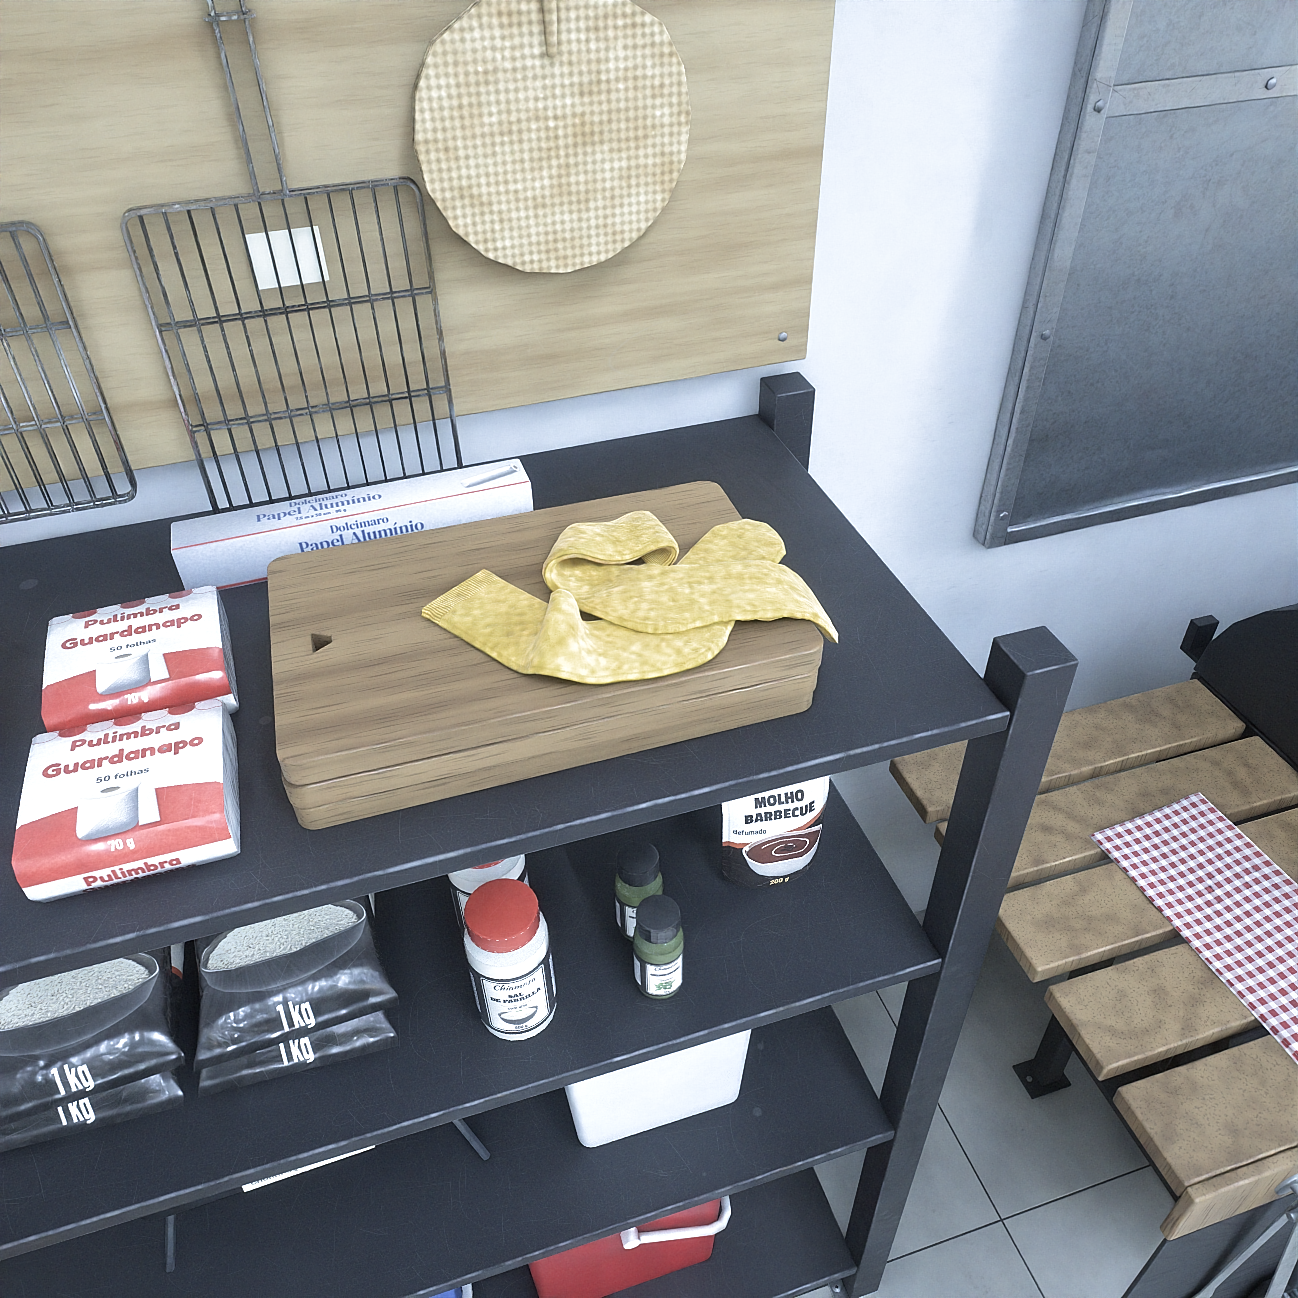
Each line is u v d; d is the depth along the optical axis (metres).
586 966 1.005
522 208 0.893
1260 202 1.185
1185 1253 0.883
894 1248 1.608
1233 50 1.062
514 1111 1.249
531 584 0.819
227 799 0.701
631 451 1.100
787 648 0.754
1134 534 1.502
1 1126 0.878
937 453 1.301
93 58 0.777
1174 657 1.713
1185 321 1.258
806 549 0.960
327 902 0.697
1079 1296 1.553
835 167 1.039
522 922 0.865
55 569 0.963
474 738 0.712
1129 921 0.982
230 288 0.902
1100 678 1.688
